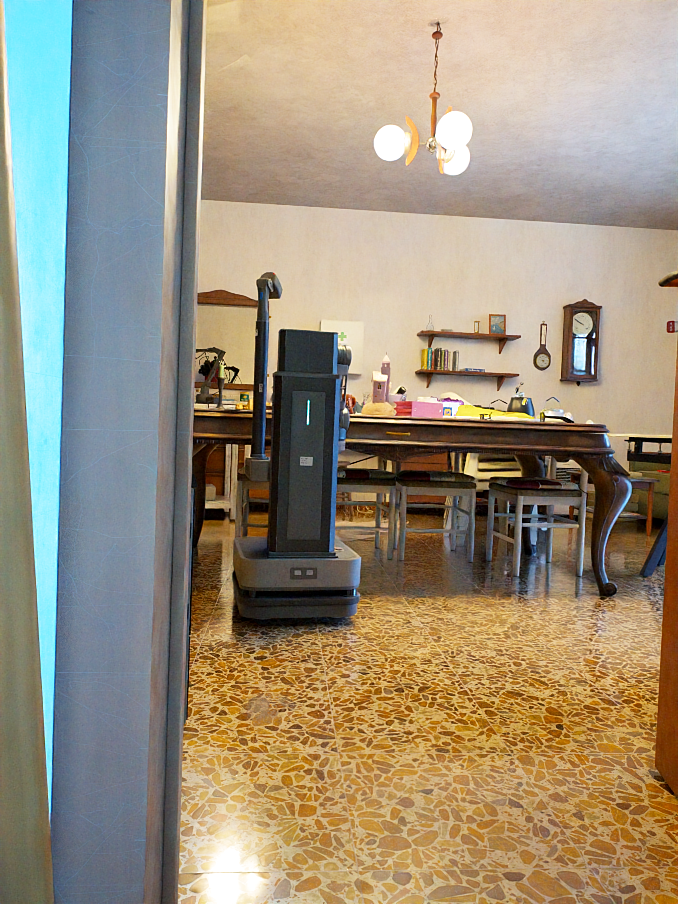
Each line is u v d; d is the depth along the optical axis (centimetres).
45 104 40.3
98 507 45.5
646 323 624.3
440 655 220.2
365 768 145.0
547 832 124.2
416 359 608.7
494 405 615.6
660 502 572.1
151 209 45.1
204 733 158.5
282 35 336.5
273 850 115.8
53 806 45.9
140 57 44.7
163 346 46.5
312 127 438.7
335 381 246.7
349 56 353.2
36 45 38.6
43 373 41.6
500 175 507.8
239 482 371.4
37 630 19.1
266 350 254.9
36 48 38.6
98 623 45.7
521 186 528.6
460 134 297.3
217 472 547.6
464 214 601.7
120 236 45.0
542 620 266.6
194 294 53.0
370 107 408.3
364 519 543.5
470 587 318.7
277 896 104.6
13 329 18.7
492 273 611.5
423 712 175.1
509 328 614.4
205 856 113.5
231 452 547.9
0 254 18.4
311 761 147.2
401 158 483.1
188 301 52.9
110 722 46.0
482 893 107.0
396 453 298.7
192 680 190.7
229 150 480.7
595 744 160.6
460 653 222.9
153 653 46.9
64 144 43.9
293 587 243.1
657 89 374.5
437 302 608.5
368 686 191.3
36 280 39.9
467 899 105.5
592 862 115.9
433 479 375.7
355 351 589.1
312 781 138.9
